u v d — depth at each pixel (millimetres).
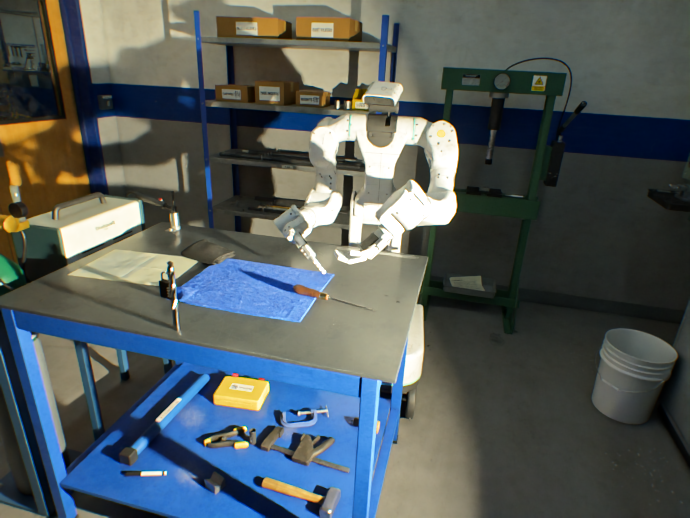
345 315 1304
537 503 1769
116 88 3576
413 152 3205
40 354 1569
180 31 3294
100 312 1255
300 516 1447
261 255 1692
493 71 2596
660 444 2092
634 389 2129
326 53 3108
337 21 2698
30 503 1651
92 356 2510
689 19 2573
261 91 2952
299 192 3518
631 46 2683
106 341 1221
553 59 2608
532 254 3259
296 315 1283
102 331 1212
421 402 2287
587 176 2991
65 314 1236
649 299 3174
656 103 2755
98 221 1720
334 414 1886
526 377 2521
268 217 3180
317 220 1800
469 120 3042
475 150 3101
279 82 2905
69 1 3153
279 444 1721
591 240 3128
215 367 1161
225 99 3054
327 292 1435
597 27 2690
